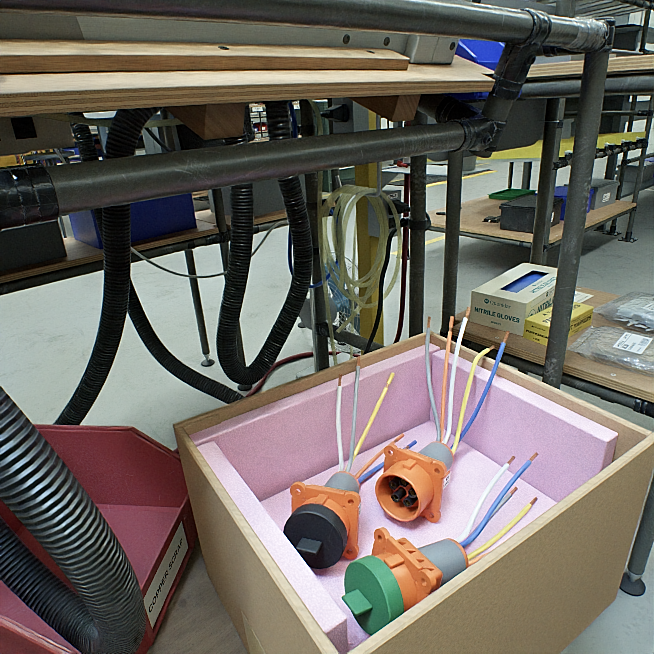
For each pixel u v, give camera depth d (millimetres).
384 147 432
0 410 212
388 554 364
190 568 543
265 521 353
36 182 264
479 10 410
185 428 449
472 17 404
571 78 726
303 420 503
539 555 334
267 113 630
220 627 478
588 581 412
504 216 2484
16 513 223
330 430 528
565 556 362
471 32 415
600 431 425
